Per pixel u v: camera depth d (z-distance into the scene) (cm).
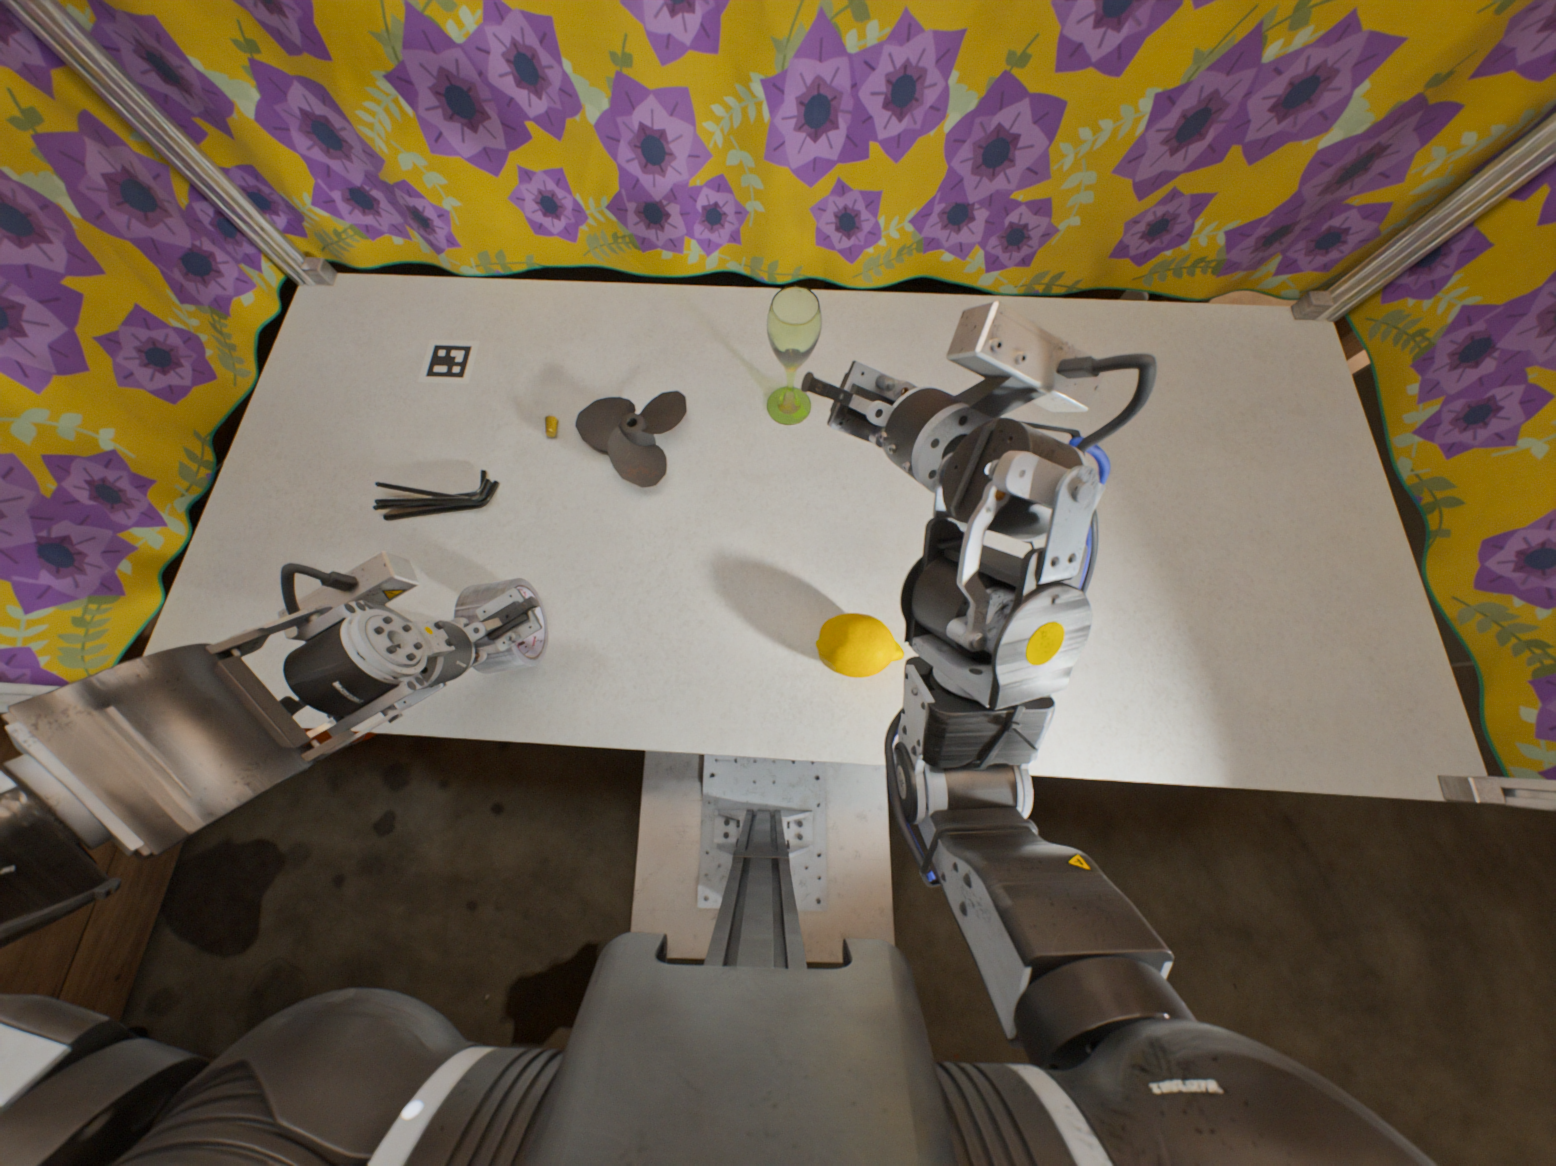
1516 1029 110.2
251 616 59.6
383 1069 15.4
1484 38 44.6
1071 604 24.1
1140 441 64.7
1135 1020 17.3
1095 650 56.9
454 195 63.4
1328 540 60.3
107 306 54.4
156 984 116.4
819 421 66.3
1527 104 48.8
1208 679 55.8
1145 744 53.9
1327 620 57.5
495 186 63.4
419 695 43.7
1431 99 49.4
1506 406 53.5
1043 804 124.8
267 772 24.8
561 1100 12.8
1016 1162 12.8
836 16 46.6
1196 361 68.1
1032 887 22.5
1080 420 65.7
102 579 54.9
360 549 61.9
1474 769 52.7
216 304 66.4
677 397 64.4
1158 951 19.4
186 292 62.7
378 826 125.6
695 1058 14.4
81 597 53.3
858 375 31.9
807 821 79.4
